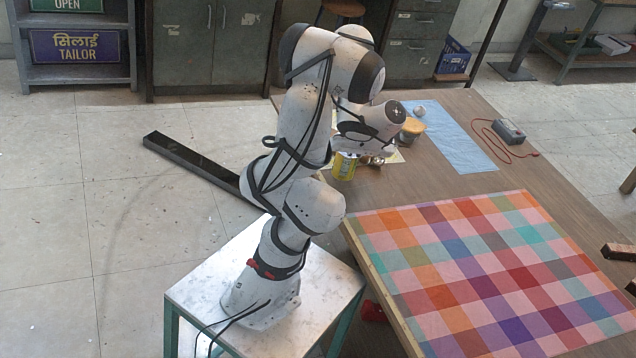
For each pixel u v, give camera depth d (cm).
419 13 353.8
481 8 439.8
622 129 424.9
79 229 237.4
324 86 97.3
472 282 151.2
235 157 298.1
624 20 530.2
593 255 171.6
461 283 150.0
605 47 481.7
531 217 179.9
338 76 98.6
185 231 249.3
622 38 525.5
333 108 206.7
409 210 169.5
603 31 529.4
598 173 366.0
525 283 155.3
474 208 177.2
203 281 138.6
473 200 180.4
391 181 179.1
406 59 376.5
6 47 319.5
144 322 209.3
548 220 180.6
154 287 222.5
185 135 303.8
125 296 216.4
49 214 240.3
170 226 249.7
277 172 110.2
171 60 309.3
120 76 317.6
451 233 165.2
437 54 384.4
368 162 184.4
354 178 176.2
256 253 131.8
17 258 219.4
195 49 310.4
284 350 128.2
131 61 311.8
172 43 302.5
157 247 238.7
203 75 323.9
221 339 127.8
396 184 178.5
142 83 334.5
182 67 315.0
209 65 320.9
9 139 271.6
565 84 469.0
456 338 135.1
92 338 199.8
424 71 390.9
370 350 196.1
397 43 363.8
